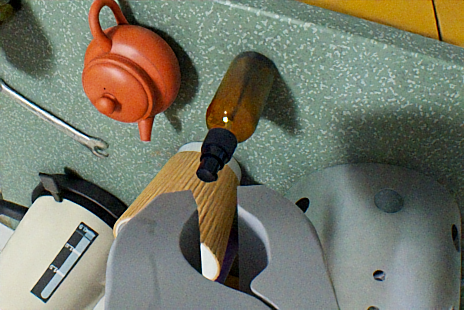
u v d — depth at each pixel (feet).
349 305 0.815
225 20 1.193
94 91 1.253
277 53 1.161
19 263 1.614
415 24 1.183
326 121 1.180
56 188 1.795
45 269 1.593
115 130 1.632
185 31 1.273
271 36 1.146
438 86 0.966
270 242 0.436
